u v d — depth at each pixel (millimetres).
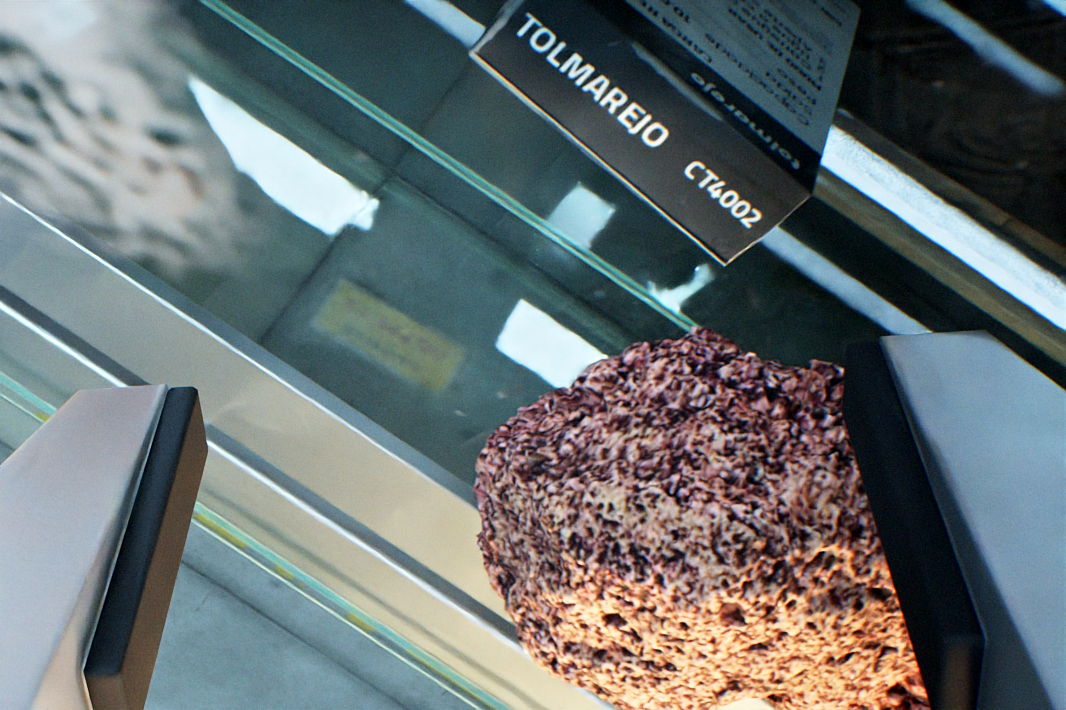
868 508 362
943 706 92
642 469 365
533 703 488
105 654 99
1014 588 86
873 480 107
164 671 1813
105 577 104
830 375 374
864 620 366
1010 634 84
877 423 106
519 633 407
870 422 107
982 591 89
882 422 106
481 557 467
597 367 385
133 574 105
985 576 89
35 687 90
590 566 368
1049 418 101
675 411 367
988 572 88
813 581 359
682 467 361
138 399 121
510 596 397
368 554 477
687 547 357
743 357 375
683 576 357
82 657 98
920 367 109
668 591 359
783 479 359
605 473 369
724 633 361
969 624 90
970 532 92
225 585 1722
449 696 1710
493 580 408
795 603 358
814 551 357
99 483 110
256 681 1780
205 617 1754
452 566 471
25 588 100
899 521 99
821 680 384
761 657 370
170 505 112
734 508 355
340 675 1739
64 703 94
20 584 100
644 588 362
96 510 107
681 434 363
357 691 1744
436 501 461
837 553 360
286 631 1731
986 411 103
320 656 1734
